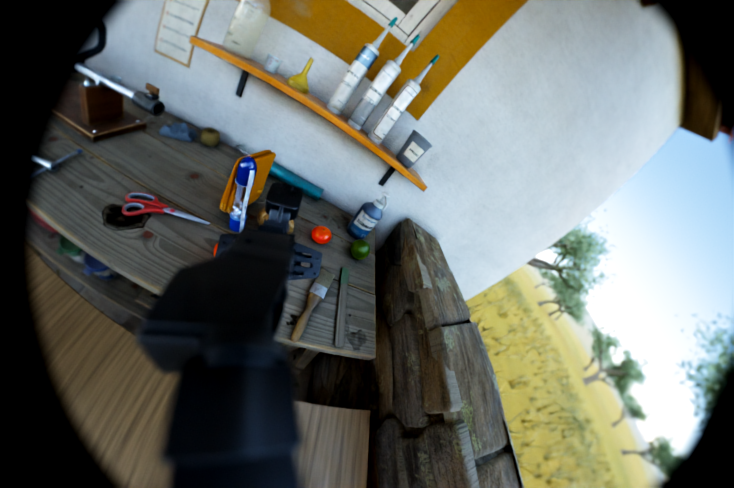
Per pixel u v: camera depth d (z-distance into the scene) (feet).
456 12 1.037
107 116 0.569
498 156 2.084
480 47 1.254
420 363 1.248
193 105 1.344
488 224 2.870
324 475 0.675
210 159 1.412
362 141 1.476
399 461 0.867
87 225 0.405
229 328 0.192
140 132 0.896
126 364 0.414
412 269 1.888
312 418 0.905
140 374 0.444
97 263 0.819
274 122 1.689
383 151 1.549
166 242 0.778
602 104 1.417
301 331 1.048
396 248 2.434
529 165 2.151
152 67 0.876
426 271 1.838
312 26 1.093
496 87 1.524
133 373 0.419
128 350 0.455
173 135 1.161
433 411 0.924
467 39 1.212
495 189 2.421
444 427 0.814
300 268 0.799
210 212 1.129
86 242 0.382
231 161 1.613
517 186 2.384
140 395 0.390
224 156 1.578
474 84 1.524
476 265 3.613
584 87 1.336
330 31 1.149
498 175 2.270
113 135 0.655
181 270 0.219
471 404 0.978
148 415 0.365
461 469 0.599
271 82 1.065
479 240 3.117
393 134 1.904
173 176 1.018
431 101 1.661
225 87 1.322
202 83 1.218
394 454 0.924
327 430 0.898
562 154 1.999
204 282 0.228
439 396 0.959
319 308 1.294
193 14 0.692
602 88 1.277
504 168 2.197
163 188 0.909
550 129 1.782
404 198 2.486
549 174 2.230
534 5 0.854
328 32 1.153
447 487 0.577
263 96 1.481
